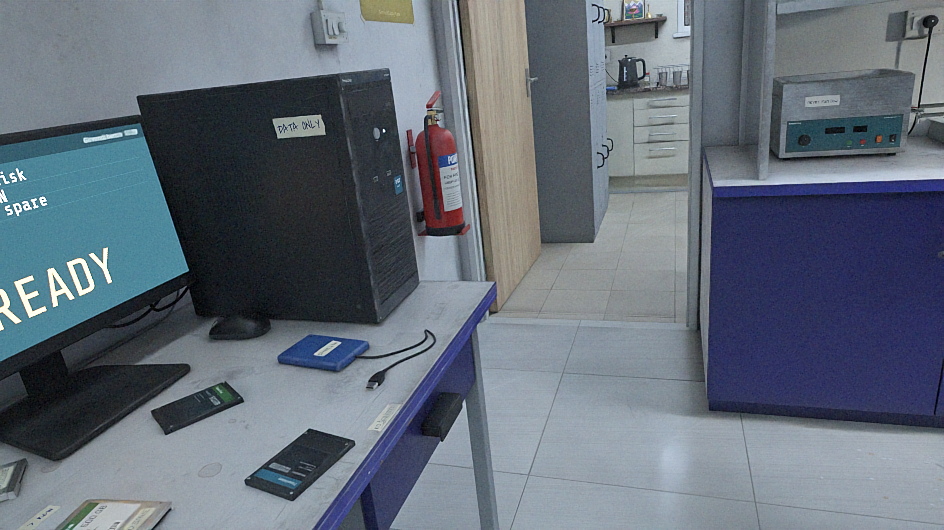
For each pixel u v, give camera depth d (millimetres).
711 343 1834
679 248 3503
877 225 1587
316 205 954
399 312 1044
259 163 960
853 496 1552
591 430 1937
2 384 874
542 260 3556
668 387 2126
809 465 1678
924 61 1909
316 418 749
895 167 1649
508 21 2953
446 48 2435
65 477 687
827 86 1764
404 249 1082
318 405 778
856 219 1598
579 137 3573
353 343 912
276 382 849
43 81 928
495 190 2813
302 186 950
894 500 1525
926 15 1881
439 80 2483
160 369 899
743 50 2074
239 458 686
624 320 2674
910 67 1966
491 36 2718
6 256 719
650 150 4664
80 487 666
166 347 1007
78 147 812
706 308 1961
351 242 958
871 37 1971
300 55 1563
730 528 1494
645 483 1679
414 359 872
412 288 1121
